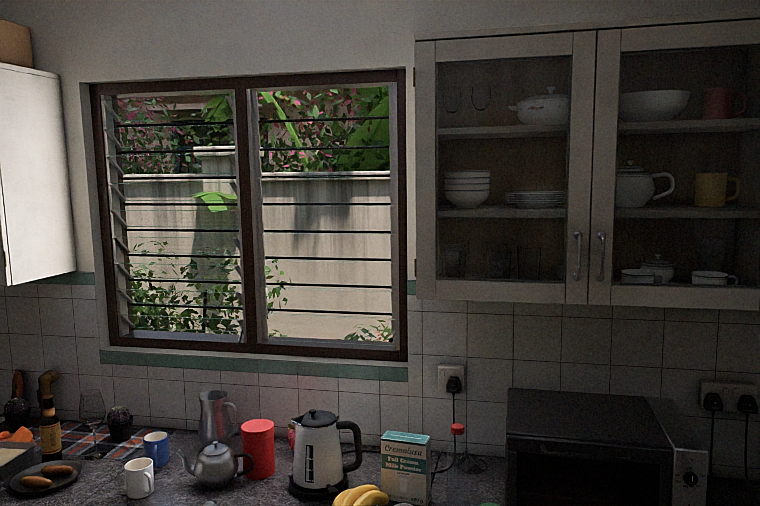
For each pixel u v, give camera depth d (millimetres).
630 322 1870
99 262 2299
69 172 2238
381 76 1991
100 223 2297
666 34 1459
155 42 2094
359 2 1924
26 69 2040
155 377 2269
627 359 1887
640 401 1734
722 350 1823
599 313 1886
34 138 2076
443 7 1871
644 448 1460
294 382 2147
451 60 1575
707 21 1440
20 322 2367
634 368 1886
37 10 2175
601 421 1602
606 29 1499
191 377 2235
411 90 1927
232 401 2212
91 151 2247
